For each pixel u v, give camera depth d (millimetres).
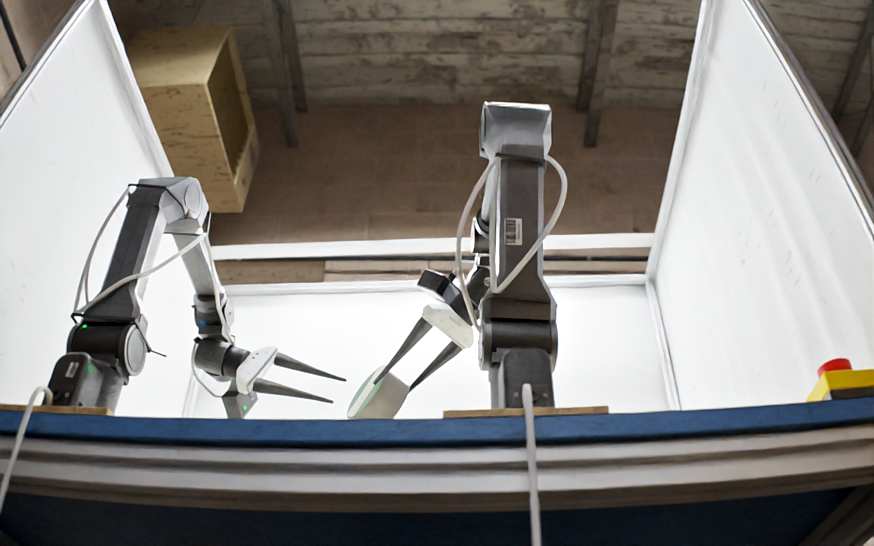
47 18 2478
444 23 3422
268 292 2034
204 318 1190
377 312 1984
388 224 3259
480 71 3683
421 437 622
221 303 1175
